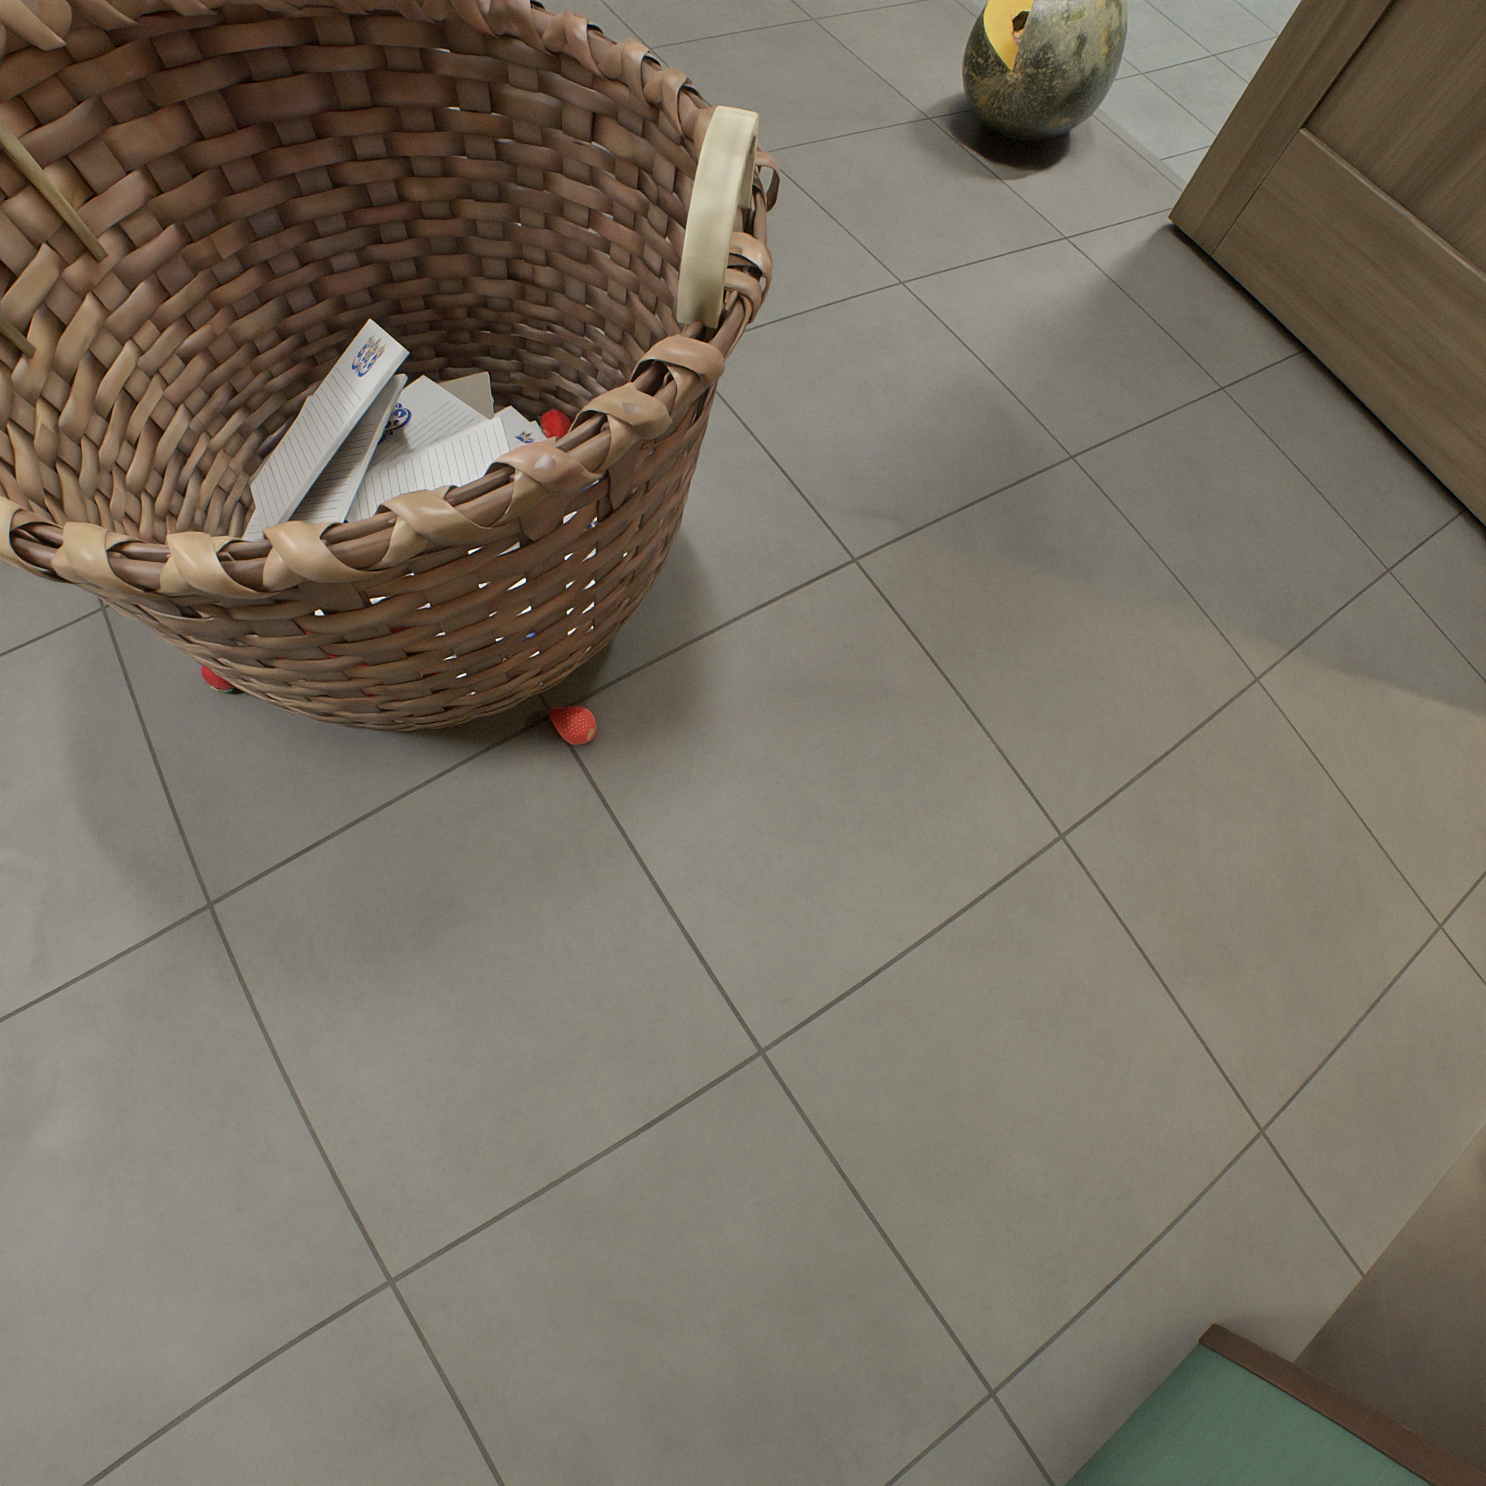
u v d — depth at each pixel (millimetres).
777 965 561
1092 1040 568
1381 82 733
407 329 637
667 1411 448
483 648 425
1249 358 892
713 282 323
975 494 737
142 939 506
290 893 533
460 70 469
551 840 573
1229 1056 575
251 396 586
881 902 587
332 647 369
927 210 906
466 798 575
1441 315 770
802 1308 481
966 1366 477
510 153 514
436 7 435
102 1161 454
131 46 414
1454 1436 494
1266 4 1285
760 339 778
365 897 540
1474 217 723
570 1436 436
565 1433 436
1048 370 821
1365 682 729
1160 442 806
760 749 617
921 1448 455
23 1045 471
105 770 544
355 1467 415
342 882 542
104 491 462
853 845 600
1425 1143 567
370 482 576
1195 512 775
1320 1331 507
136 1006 490
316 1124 482
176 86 434
